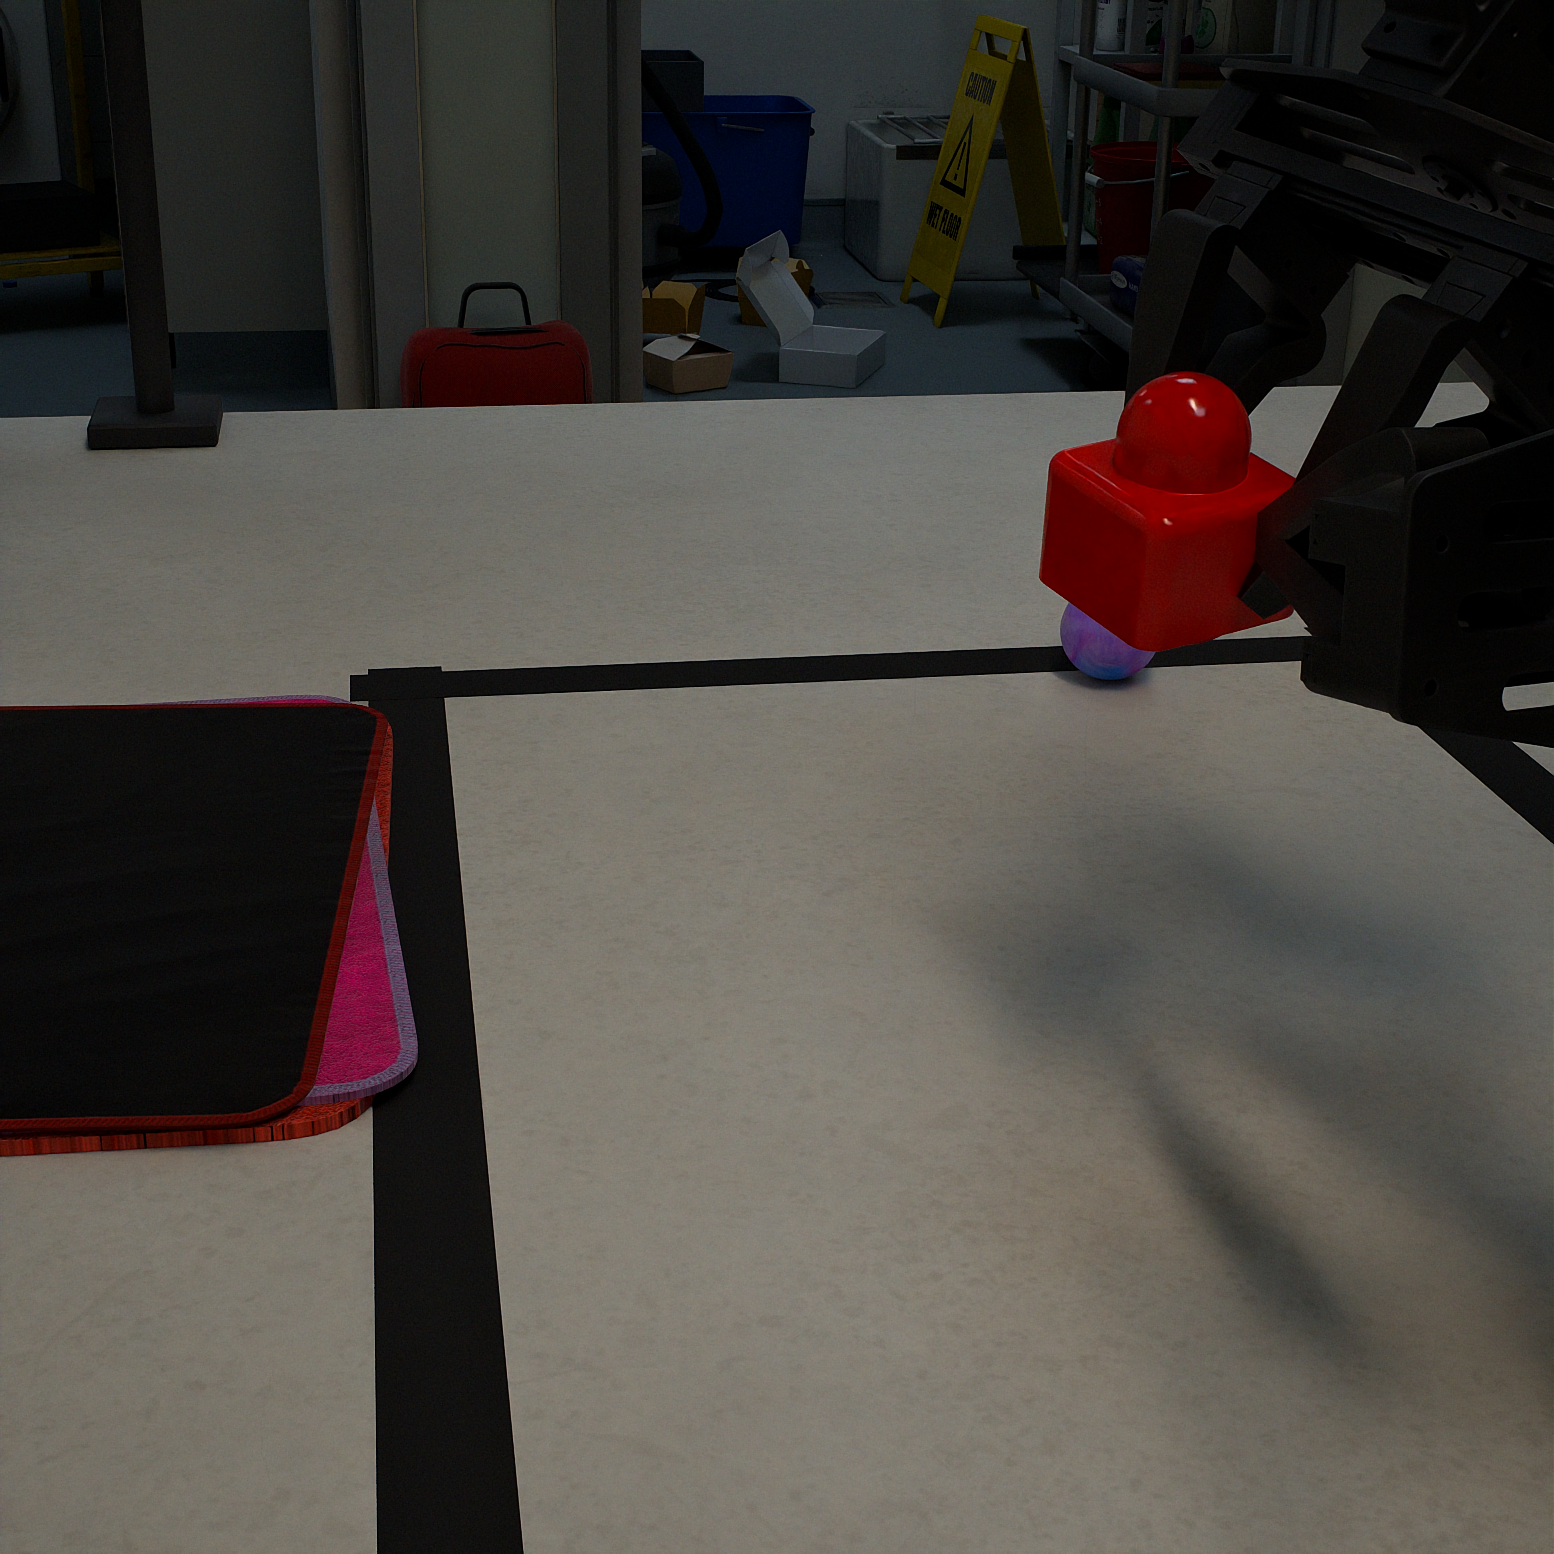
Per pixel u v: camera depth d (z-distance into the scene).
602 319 3.146
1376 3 3.149
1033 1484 0.450
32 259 5.227
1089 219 5.118
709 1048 0.603
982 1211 0.536
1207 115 0.608
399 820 0.731
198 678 0.843
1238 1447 0.462
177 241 4.190
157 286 1.122
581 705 0.826
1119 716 0.825
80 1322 0.492
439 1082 0.585
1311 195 0.573
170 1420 0.463
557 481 1.089
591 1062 0.596
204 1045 0.585
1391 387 0.517
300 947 0.635
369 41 2.965
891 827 0.733
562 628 0.900
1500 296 0.511
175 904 0.658
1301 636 0.906
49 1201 0.534
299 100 4.132
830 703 0.832
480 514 1.038
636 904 0.680
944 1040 0.609
